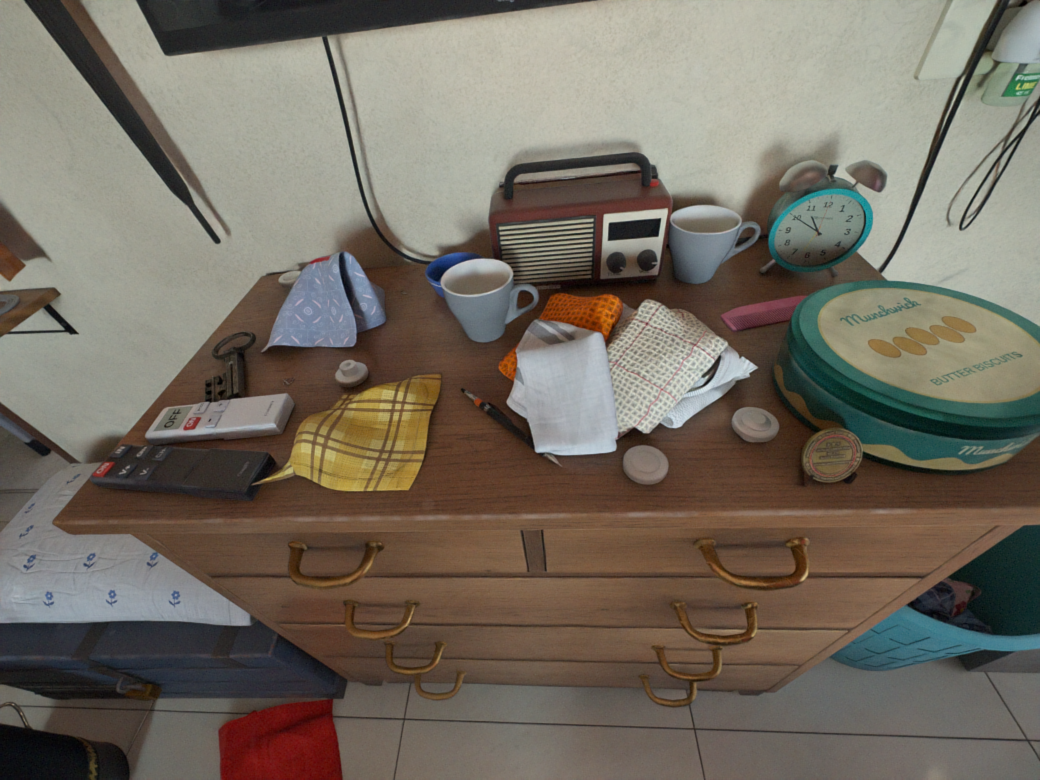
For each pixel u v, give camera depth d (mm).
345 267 533
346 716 953
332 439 401
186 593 738
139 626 792
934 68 494
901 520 337
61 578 759
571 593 533
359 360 527
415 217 649
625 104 537
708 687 838
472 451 411
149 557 767
